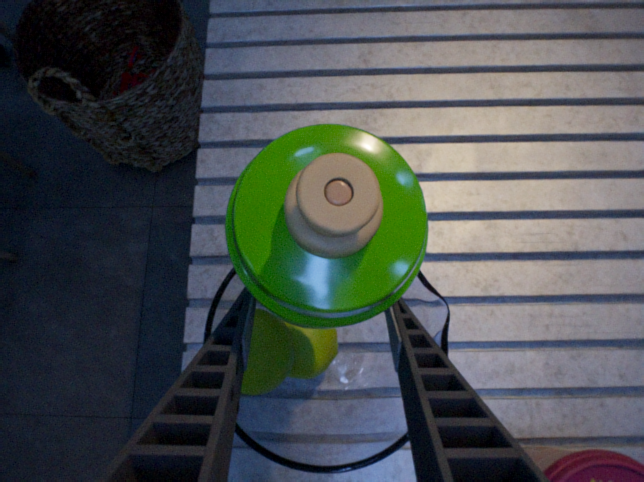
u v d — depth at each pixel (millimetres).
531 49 563
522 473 126
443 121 542
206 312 494
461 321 479
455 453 128
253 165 157
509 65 559
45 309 1359
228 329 180
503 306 481
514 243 499
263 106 561
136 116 1175
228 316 188
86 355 1317
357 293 150
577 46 561
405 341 175
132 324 1335
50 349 1326
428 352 169
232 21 594
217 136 550
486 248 499
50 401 1287
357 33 580
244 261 153
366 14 587
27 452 1252
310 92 560
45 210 1445
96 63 1445
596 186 512
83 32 1347
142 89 1103
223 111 572
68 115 1158
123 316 1343
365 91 557
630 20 569
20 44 1162
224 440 141
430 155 531
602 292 480
